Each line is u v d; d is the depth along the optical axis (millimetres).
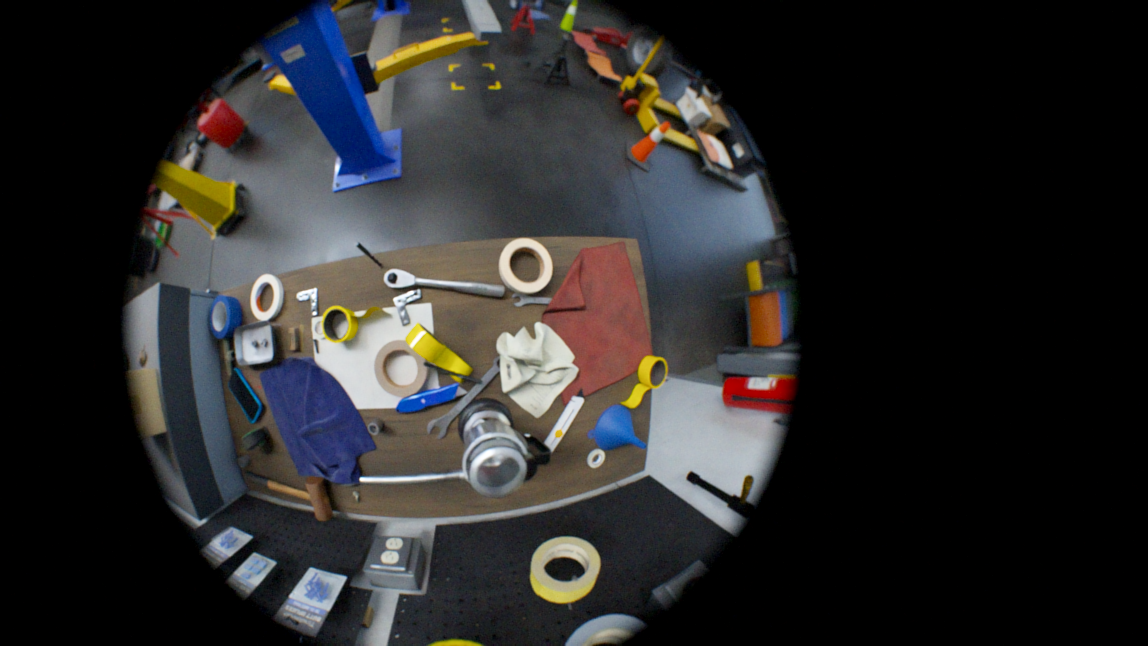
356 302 507
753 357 999
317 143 1452
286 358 492
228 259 1417
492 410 451
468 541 406
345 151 1195
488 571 317
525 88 1478
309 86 658
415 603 246
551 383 499
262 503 446
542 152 1452
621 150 1463
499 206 1433
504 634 178
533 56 1502
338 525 438
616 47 1544
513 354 458
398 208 1430
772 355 877
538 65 1496
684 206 1452
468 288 490
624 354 505
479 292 492
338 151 1176
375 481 467
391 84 1467
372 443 493
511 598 247
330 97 768
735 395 546
